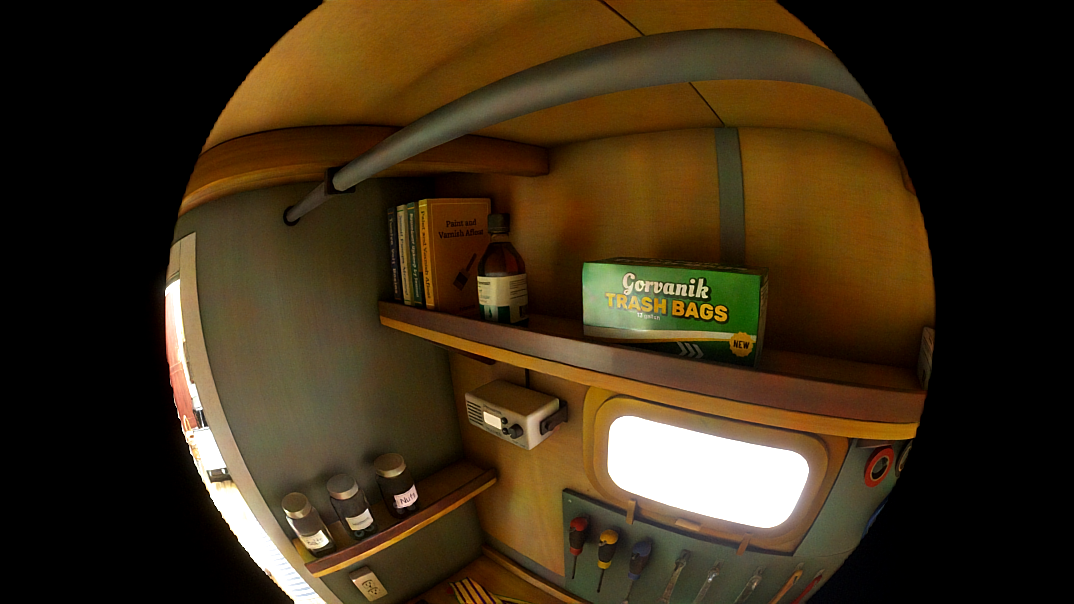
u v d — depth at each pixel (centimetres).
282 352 51.0
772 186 35.1
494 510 87.9
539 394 63.1
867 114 15.3
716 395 28.6
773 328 38.8
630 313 35.7
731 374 27.4
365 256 63.3
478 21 15.0
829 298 33.2
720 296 29.4
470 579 84.9
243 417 43.5
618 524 59.4
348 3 8.5
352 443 63.5
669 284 32.4
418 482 77.1
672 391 31.2
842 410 21.0
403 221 56.9
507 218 47.4
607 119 37.9
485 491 87.9
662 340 34.0
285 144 23.6
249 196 41.4
